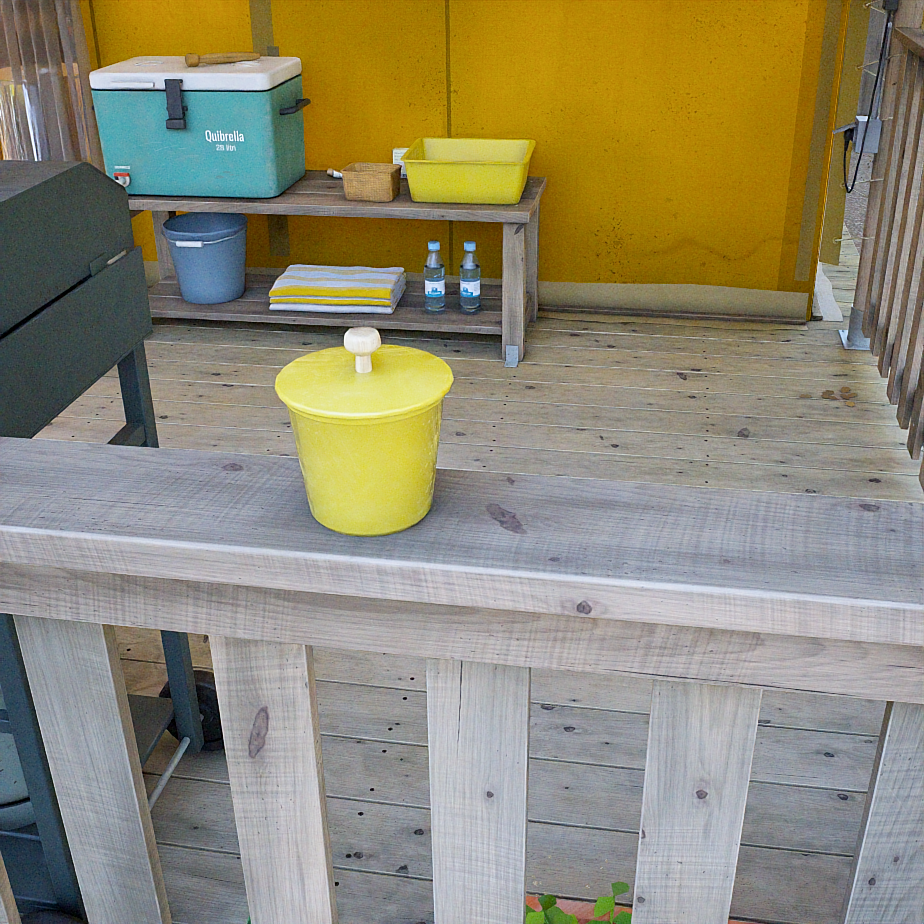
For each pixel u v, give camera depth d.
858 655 0.672
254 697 0.823
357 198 3.212
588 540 0.669
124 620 0.758
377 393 0.638
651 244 3.577
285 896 0.917
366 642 0.731
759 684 0.693
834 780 1.773
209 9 3.476
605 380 3.192
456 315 3.384
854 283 3.933
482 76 3.433
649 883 0.841
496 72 3.421
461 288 3.363
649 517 0.692
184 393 3.142
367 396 0.635
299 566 0.663
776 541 0.665
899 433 2.874
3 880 0.989
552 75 3.395
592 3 3.281
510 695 0.782
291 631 0.737
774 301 3.590
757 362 3.300
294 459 0.765
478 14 3.352
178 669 1.700
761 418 2.961
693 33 3.270
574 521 0.688
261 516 0.698
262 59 3.311
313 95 3.544
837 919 1.533
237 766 0.859
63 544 0.686
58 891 1.398
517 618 0.702
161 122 3.176
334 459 0.645
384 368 0.666
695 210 3.504
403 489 0.662
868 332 3.262
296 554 0.661
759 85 3.303
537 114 3.455
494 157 3.373
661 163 3.457
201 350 3.427
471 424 2.945
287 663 0.803
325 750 1.850
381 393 0.638
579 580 0.635
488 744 0.805
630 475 2.687
